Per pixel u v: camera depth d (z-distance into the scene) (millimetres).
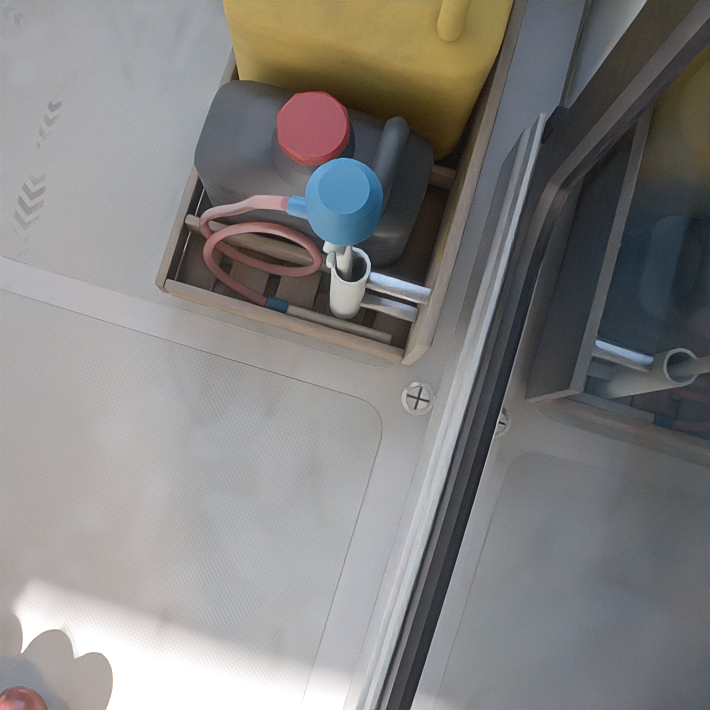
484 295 1284
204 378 1444
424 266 1426
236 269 1421
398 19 1047
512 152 1363
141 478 1431
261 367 1448
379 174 1085
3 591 1414
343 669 1416
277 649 1415
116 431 1436
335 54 1106
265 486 1433
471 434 1148
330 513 1432
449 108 1193
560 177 1077
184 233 1387
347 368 1450
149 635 1413
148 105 1474
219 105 1178
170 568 1422
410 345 1281
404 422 1445
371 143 1139
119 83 1476
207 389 1443
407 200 1169
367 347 1352
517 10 1185
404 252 1427
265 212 1243
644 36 780
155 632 1414
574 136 1003
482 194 1473
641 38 790
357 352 1450
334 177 809
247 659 1413
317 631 1418
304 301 1419
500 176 1436
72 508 1426
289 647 1416
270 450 1437
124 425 1437
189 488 1431
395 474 1439
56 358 1442
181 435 1437
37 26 1482
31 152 1466
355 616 1422
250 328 1451
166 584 1420
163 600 1418
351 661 1417
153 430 1437
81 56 1479
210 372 1445
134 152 1468
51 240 1456
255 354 1449
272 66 1202
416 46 1063
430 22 1044
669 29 696
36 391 1438
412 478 1424
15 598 1414
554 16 1498
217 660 1412
